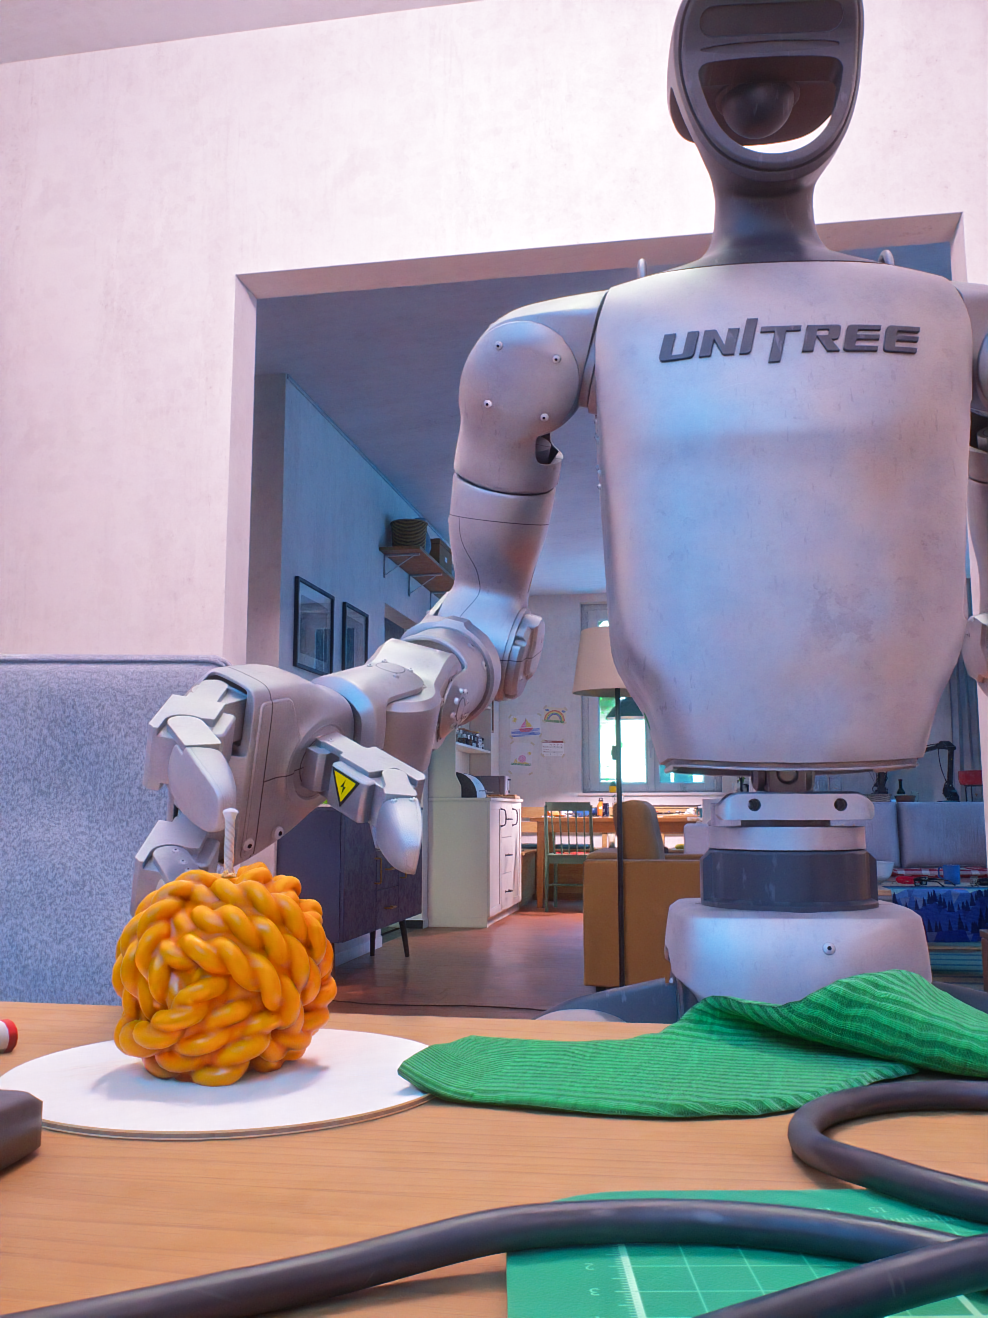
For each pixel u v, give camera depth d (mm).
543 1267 186
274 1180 240
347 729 538
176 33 3071
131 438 2957
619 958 4614
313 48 3018
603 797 10842
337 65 2998
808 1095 298
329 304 4741
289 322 4916
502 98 2900
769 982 572
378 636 6973
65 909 1102
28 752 1139
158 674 1159
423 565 7461
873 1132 275
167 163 3050
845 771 693
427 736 577
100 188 3077
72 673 1157
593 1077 314
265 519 5403
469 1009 4693
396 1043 371
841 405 591
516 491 699
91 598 2916
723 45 659
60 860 1114
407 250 2890
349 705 540
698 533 598
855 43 652
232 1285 172
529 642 744
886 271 631
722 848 622
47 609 2934
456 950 6661
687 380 606
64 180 3101
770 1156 256
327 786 522
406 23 2979
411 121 2937
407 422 6195
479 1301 181
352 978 5556
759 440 592
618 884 4654
